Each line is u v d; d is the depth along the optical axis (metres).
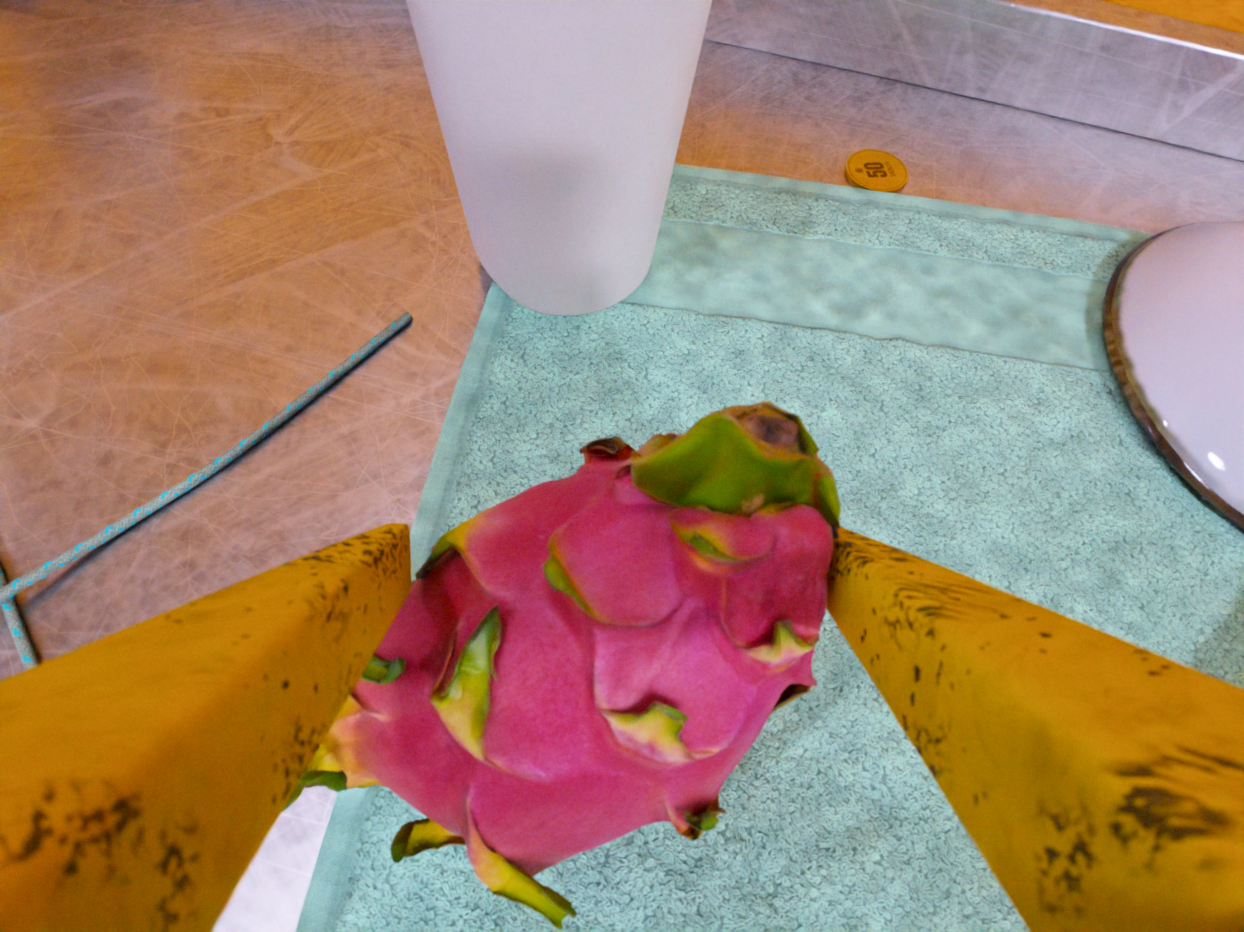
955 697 0.100
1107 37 0.327
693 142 0.338
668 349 0.278
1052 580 0.244
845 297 0.294
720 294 0.292
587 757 0.146
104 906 0.062
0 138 0.319
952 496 0.256
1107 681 0.087
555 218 0.241
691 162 0.332
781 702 0.170
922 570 0.132
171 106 0.333
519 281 0.271
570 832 0.156
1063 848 0.076
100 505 0.244
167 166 0.316
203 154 0.320
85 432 0.256
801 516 0.142
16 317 0.277
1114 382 0.282
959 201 0.329
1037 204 0.331
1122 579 0.245
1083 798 0.073
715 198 0.316
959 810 0.099
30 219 0.299
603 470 0.164
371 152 0.325
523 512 0.162
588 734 0.144
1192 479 0.256
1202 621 0.240
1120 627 0.237
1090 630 0.104
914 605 0.116
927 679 0.109
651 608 0.139
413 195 0.314
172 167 0.316
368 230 0.304
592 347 0.277
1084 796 0.073
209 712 0.080
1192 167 0.349
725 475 0.143
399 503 0.250
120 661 0.089
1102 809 0.070
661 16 0.193
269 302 0.285
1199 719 0.078
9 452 0.251
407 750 0.160
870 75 0.367
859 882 0.201
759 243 0.306
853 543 0.151
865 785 0.212
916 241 0.311
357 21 0.367
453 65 0.205
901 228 0.314
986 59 0.347
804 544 0.140
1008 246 0.312
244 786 0.087
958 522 0.252
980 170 0.340
